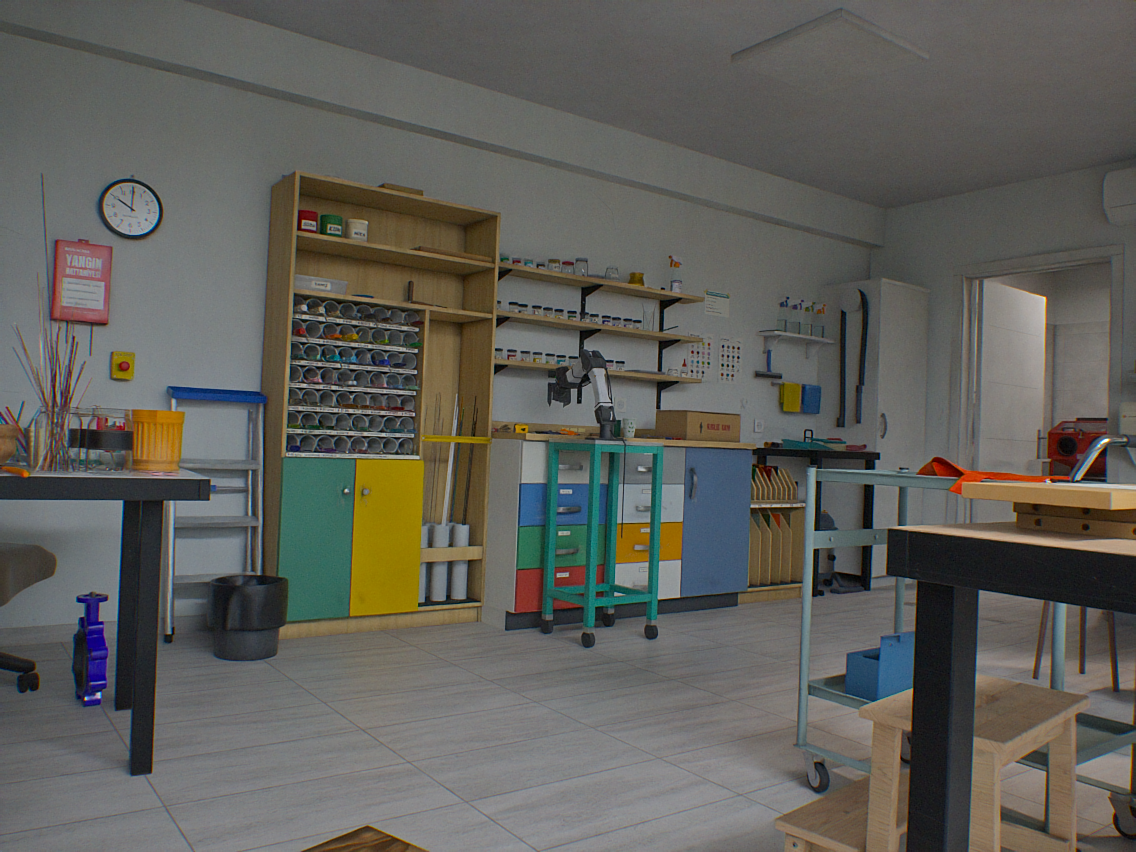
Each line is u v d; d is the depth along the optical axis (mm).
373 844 1650
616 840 1992
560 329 4969
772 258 5967
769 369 5869
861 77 4125
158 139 3760
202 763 2338
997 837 1332
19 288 3466
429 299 4476
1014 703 1526
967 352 6005
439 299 4508
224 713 2759
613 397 5187
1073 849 1564
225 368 3927
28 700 2784
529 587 4128
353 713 2821
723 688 3294
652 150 5202
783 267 6030
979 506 6016
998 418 6168
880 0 3482
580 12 3696
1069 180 5446
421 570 4200
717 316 5671
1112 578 751
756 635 4253
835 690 2409
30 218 3487
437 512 4505
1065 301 8119
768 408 5947
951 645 895
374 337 4185
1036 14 3523
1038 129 4769
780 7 3579
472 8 3697
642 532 4519
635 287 5032
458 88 4462
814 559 5430
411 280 4418
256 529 3886
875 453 5749
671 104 4668
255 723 2680
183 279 3823
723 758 2549
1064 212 5463
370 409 4067
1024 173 5523
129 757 2352
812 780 2322
